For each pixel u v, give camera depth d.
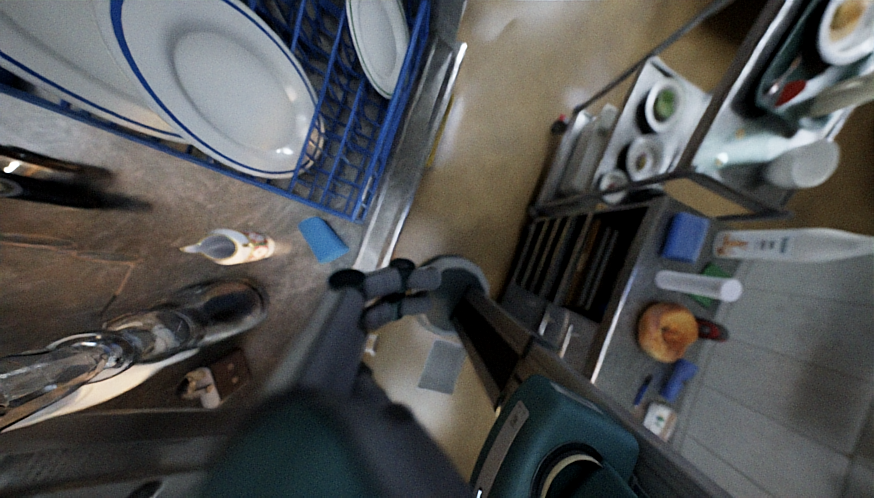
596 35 1.580
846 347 0.670
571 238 1.105
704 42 1.792
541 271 1.184
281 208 0.469
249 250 0.401
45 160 0.376
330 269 0.503
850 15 0.722
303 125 0.423
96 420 0.447
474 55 1.390
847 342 0.672
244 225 0.457
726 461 0.754
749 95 0.726
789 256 0.676
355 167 0.485
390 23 0.428
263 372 0.493
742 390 0.760
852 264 0.704
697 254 0.754
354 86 0.481
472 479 0.356
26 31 0.285
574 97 1.590
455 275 1.234
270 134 0.387
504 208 1.544
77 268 0.419
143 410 0.460
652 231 0.734
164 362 0.413
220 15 0.300
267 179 0.451
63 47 0.299
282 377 0.054
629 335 0.754
